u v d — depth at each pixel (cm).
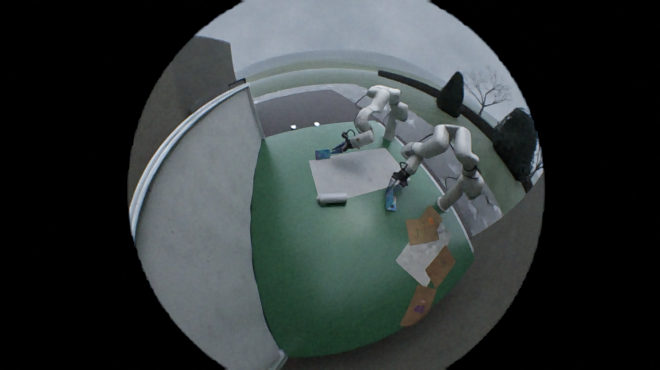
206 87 159.2
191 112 123.3
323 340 28.2
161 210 8.5
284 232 59.6
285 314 35.3
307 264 51.1
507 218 49.5
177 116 15.4
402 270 48.4
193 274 12.9
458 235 55.3
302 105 404.5
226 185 45.2
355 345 26.1
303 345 25.2
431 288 39.8
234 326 14.2
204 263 19.4
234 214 47.2
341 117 326.8
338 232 60.8
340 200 67.0
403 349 23.4
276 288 42.7
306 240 57.9
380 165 89.1
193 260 15.4
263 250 53.0
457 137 34.0
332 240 58.3
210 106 26.2
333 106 388.8
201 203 26.4
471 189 37.9
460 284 52.8
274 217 64.1
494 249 43.9
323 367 21.2
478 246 81.0
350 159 91.7
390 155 96.8
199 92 136.1
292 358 26.9
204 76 124.1
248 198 66.5
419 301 36.9
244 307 25.3
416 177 83.6
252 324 22.5
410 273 46.8
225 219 39.1
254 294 36.2
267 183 77.7
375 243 57.3
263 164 88.6
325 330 31.9
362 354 31.6
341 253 54.7
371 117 338.5
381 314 36.1
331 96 484.9
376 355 26.7
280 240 57.0
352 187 76.9
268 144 104.8
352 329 32.2
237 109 56.6
